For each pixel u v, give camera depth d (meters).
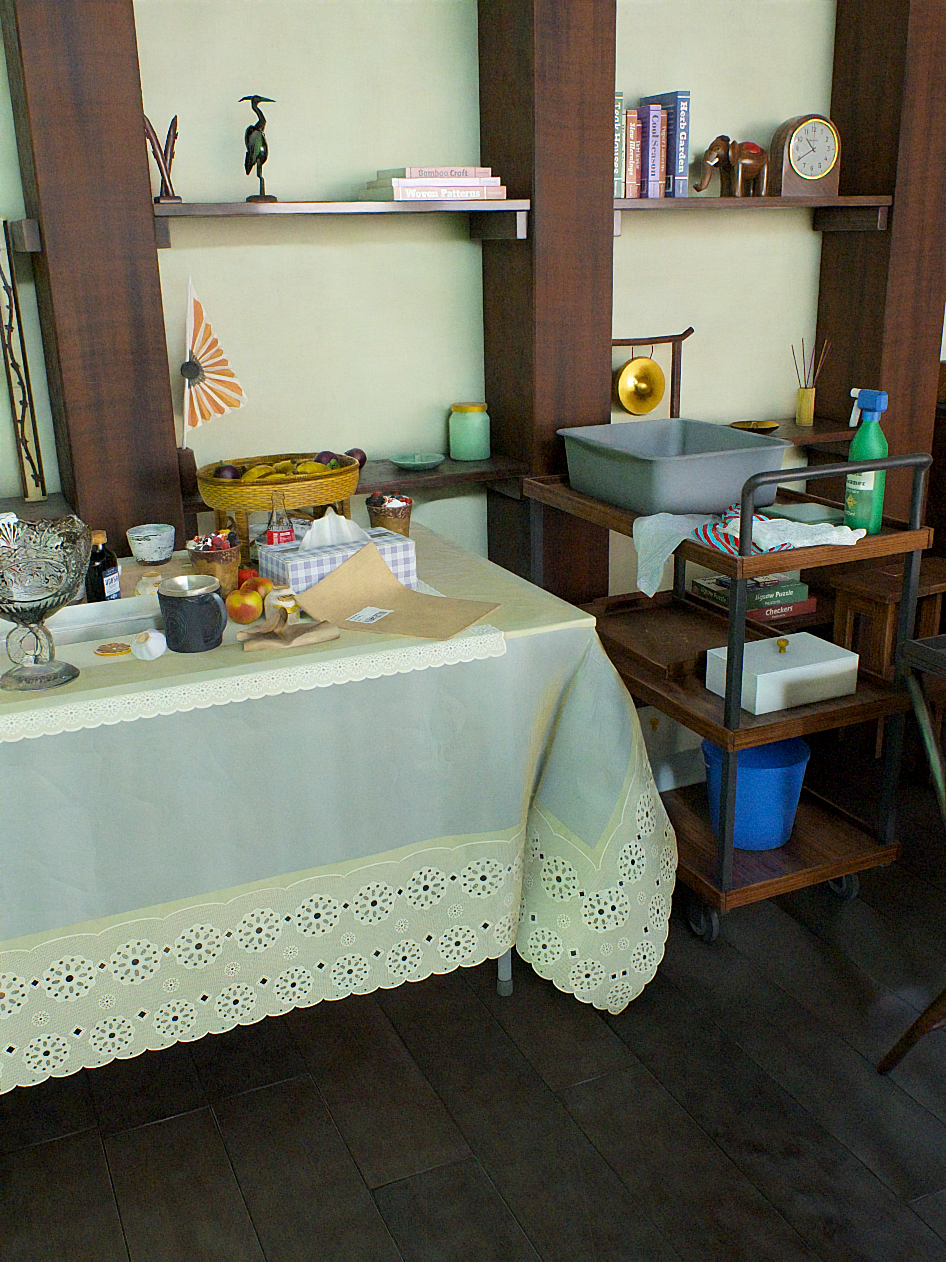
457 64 2.760
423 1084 1.997
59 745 1.665
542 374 2.764
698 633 2.675
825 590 3.519
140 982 1.819
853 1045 2.067
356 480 2.364
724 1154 1.831
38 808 1.678
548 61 2.562
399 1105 1.950
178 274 2.632
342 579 2.056
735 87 3.074
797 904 2.501
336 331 2.816
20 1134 1.903
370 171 2.745
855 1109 1.916
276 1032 2.136
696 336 3.234
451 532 3.090
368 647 1.857
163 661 1.817
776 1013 2.156
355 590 2.063
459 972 2.303
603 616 2.807
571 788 2.034
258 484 2.232
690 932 2.411
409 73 2.720
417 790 1.934
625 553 3.334
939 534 3.501
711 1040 2.089
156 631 1.820
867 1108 1.918
